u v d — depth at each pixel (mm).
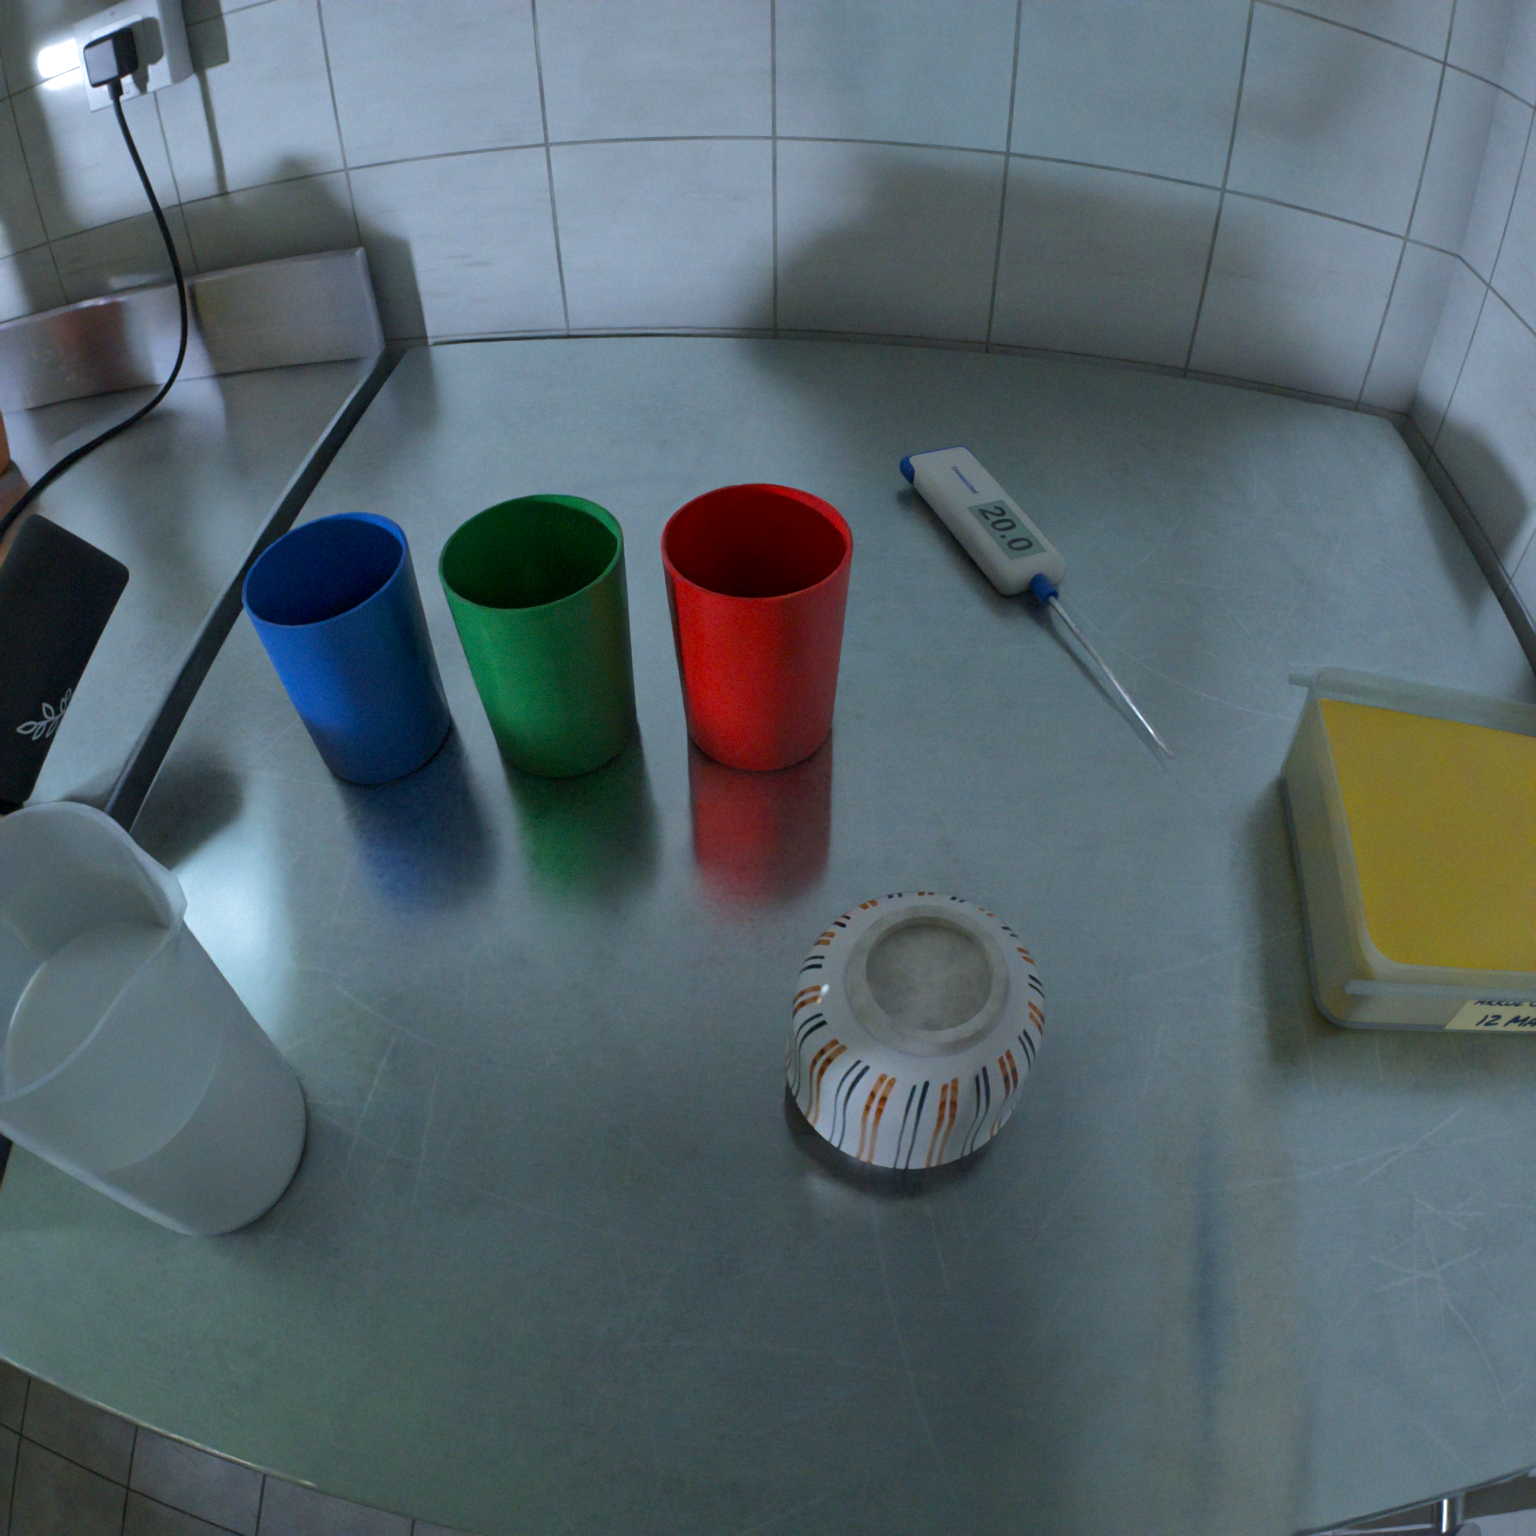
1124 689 466
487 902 409
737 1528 262
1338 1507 244
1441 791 380
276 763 456
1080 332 669
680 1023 377
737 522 423
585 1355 300
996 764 449
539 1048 370
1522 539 523
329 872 418
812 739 443
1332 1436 262
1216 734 459
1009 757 452
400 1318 305
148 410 678
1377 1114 339
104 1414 956
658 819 434
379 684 403
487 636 379
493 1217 329
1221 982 380
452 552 396
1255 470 598
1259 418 640
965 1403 287
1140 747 454
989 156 574
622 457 597
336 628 371
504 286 680
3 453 649
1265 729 461
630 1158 344
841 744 457
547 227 641
